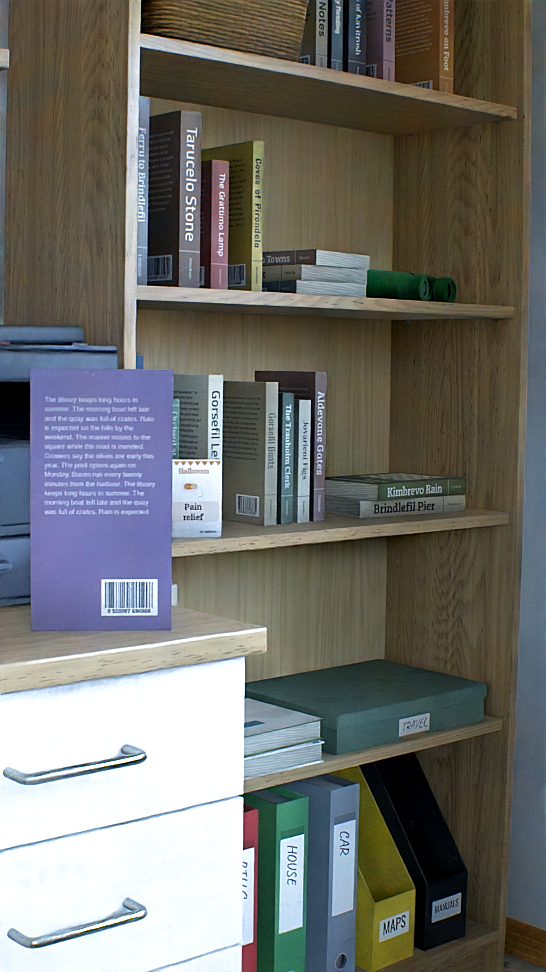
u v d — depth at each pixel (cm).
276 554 225.8
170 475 135.3
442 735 215.2
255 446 199.2
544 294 225.5
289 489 201.3
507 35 215.3
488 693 226.3
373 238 234.1
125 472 134.7
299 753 196.3
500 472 222.1
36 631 135.2
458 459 228.7
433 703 214.4
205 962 140.5
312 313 213.3
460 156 224.4
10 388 161.2
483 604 226.2
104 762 126.2
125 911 133.4
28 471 145.9
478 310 212.5
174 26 173.5
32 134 183.3
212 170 187.4
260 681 222.5
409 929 215.4
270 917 193.6
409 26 217.4
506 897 227.2
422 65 215.7
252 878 189.4
